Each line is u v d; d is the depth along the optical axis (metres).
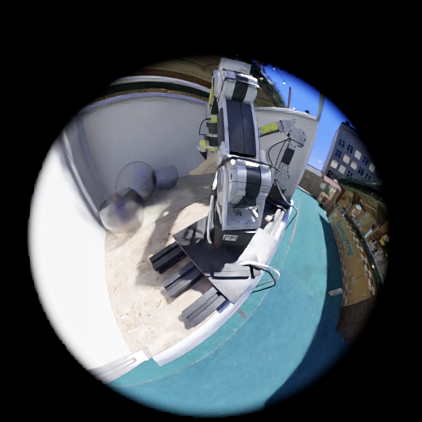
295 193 3.694
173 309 0.164
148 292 0.182
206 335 0.132
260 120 0.360
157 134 0.374
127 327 0.109
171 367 0.317
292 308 0.705
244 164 0.095
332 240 1.481
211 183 0.627
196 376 0.269
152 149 0.438
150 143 0.395
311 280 0.894
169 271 0.225
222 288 0.163
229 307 0.175
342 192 1.342
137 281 0.195
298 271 1.032
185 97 0.208
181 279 0.184
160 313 0.154
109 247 0.252
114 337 0.066
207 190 0.536
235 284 0.168
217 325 0.148
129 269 0.213
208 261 0.190
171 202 0.440
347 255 0.750
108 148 0.216
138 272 0.212
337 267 0.902
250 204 0.125
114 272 0.196
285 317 0.653
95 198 0.258
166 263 0.206
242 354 0.451
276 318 0.673
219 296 0.158
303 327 0.482
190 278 0.180
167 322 0.142
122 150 0.297
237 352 0.475
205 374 0.294
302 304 0.700
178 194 0.500
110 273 0.191
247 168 0.097
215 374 0.294
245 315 0.753
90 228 0.185
